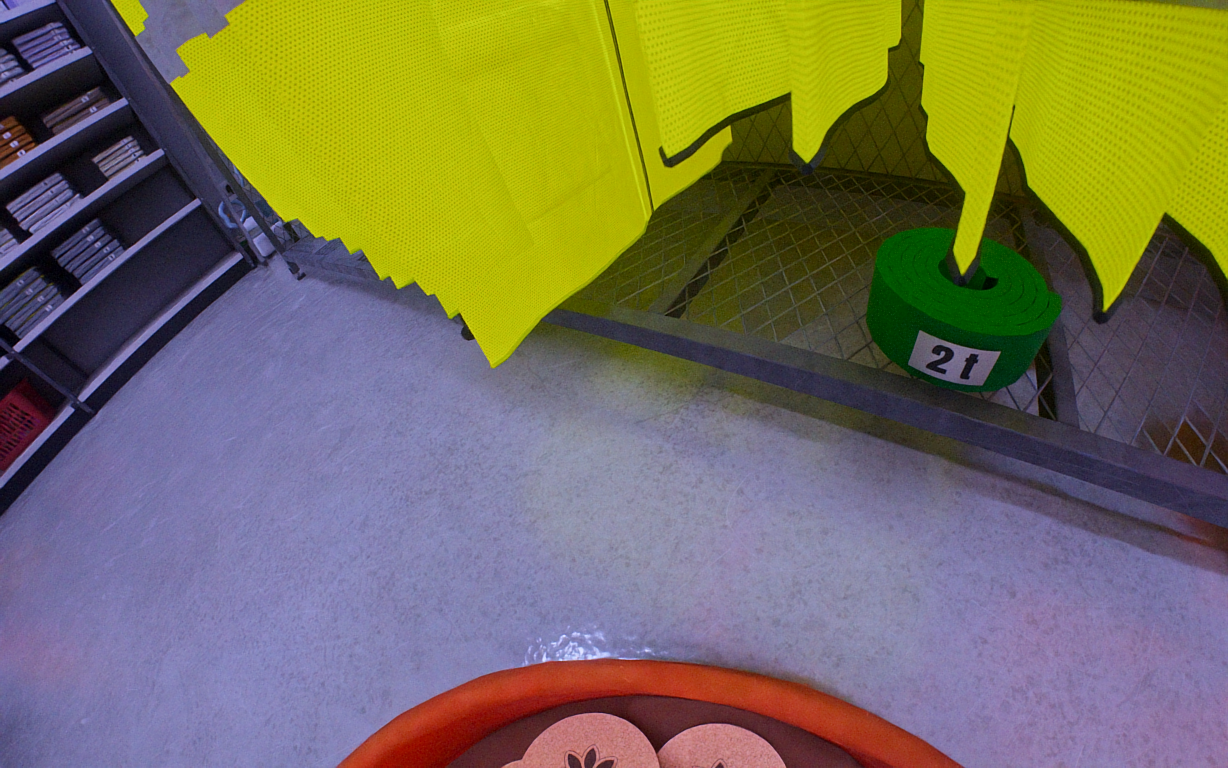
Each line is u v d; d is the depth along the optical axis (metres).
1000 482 0.310
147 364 1.446
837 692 0.250
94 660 0.391
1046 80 0.096
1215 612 0.163
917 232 0.309
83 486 0.830
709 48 0.129
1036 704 0.190
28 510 0.886
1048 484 0.289
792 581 0.319
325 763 0.277
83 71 0.952
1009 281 0.244
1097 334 0.367
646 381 0.518
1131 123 0.060
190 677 0.355
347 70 0.160
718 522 0.374
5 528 0.864
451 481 0.487
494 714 0.232
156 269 1.630
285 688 0.335
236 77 0.192
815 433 0.408
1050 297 0.223
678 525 0.383
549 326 0.648
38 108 0.919
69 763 0.275
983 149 0.074
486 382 0.596
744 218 0.523
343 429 0.615
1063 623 0.216
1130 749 0.144
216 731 0.304
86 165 1.193
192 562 0.495
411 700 0.314
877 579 0.297
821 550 0.329
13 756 0.280
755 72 0.151
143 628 0.421
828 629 0.284
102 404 1.318
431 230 0.236
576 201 0.335
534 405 0.539
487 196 0.264
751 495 0.383
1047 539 0.261
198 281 1.713
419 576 0.406
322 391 0.714
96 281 1.191
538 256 0.333
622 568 0.367
